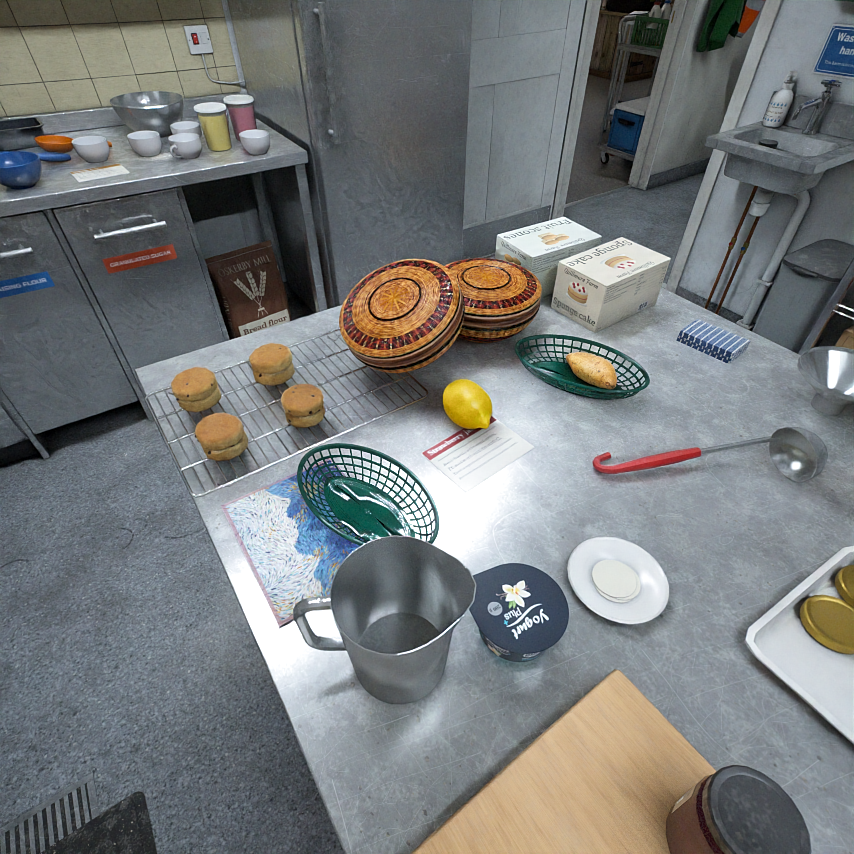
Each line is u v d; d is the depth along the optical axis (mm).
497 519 748
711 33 3452
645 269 1063
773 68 2165
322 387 928
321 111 1838
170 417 901
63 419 2011
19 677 1486
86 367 1949
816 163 1860
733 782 414
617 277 1039
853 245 2086
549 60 2773
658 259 1092
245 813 1260
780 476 807
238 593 666
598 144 4472
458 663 603
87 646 1545
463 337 1039
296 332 1088
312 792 1287
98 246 1755
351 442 858
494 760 535
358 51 1799
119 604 1636
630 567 687
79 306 1824
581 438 865
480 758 537
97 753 1352
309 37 1700
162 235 1837
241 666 1499
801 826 396
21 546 1789
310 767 533
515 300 988
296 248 2502
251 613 647
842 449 848
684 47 3523
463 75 2047
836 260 1999
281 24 1771
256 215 2605
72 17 1901
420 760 535
